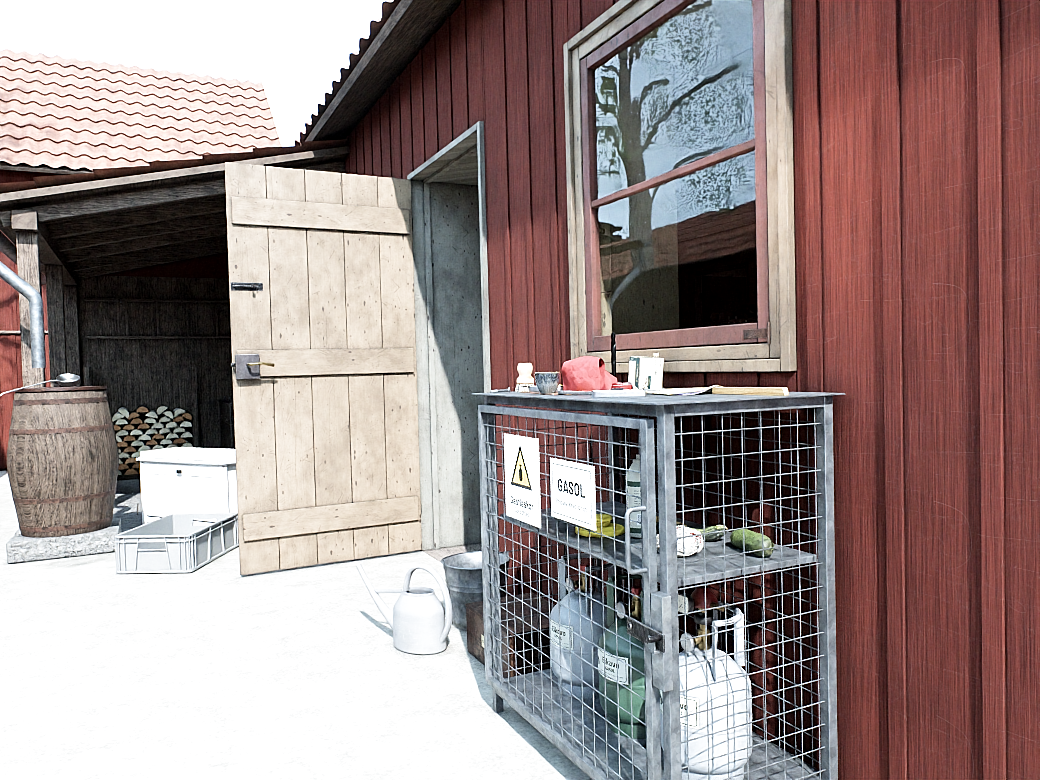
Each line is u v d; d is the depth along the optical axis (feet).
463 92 11.445
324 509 12.987
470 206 14.281
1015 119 4.320
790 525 5.948
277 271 12.628
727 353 6.490
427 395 13.972
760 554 5.417
